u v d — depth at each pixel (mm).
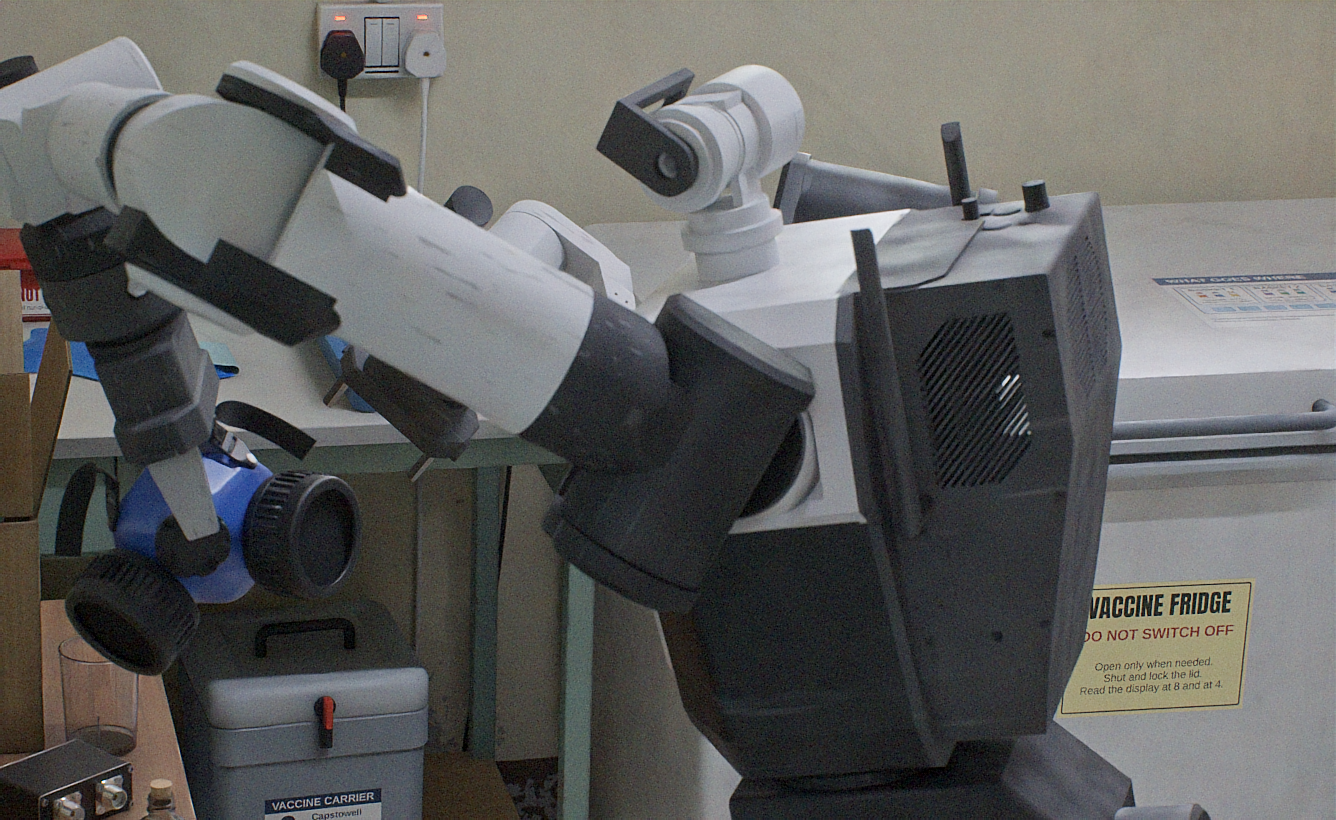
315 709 3613
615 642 3805
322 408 3419
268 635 3680
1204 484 3465
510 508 4116
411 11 3858
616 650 3801
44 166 1907
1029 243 1960
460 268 1754
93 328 2010
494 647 4094
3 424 2545
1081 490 1984
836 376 1901
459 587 4133
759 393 1790
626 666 3754
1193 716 3553
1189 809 2065
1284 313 3637
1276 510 3497
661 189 1971
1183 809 2067
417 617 4120
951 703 1988
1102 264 2050
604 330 1782
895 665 1969
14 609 2608
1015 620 1951
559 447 1799
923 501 1931
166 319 2041
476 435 3408
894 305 1913
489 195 3982
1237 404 3446
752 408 1795
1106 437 2076
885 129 4074
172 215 1758
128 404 2028
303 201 1746
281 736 3617
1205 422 3389
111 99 1837
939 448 2083
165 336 2031
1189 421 3387
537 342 1765
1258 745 3583
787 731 2010
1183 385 3425
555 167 3990
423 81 3869
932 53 4057
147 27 3823
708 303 1962
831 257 2017
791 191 2201
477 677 4101
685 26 3973
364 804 3678
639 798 3719
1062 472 1916
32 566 2600
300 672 3642
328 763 3648
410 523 4091
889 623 1956
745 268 2011
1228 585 3512
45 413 2671
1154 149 4167
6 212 1949
